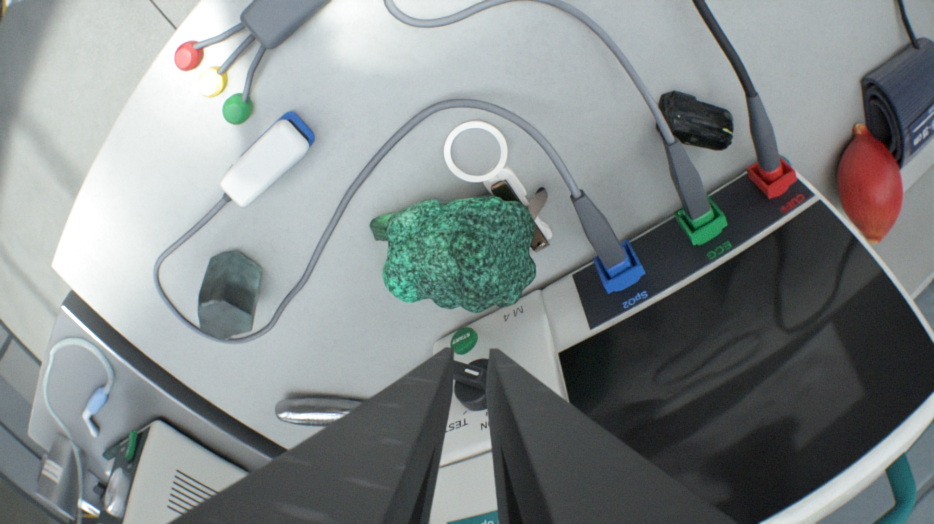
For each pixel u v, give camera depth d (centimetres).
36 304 147.6
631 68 19.8
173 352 35.7
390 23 20.4
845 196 23.3
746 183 24.2
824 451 11.9
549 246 29.6
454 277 23.3
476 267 22.2
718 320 20.1
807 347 15.5
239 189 23.3
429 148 25.0
